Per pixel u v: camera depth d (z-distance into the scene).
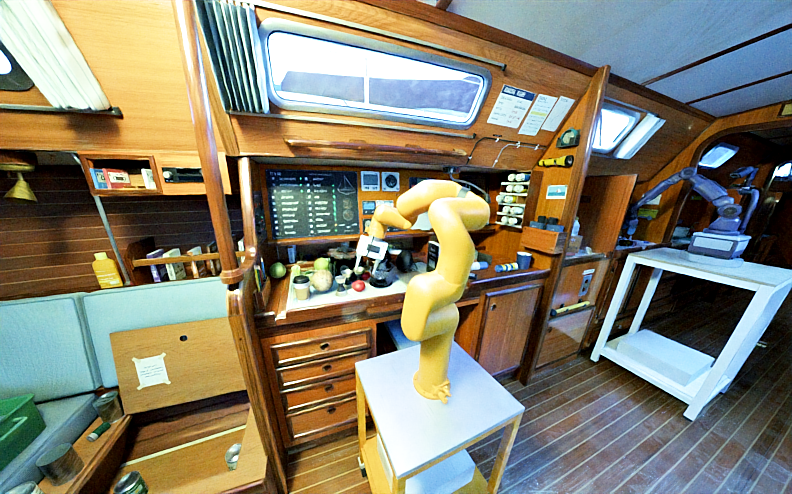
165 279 1.127
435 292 0.509
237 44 0.540
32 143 0.606
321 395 0.946
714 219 2.169
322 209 1.180
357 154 0.938
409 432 0.566
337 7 0.595
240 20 0.512
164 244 1.180
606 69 0.907
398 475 0.475
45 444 0.694
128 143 0.679
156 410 1.070
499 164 1.197
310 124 0.801
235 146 0.771
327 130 0.833
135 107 0.623
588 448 1.076
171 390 0.953
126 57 0.546
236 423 1.139
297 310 0.791
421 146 0.992
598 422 1.203
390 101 3.669
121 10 0.489
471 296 1.097
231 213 1.287
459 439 0.549
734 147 1.772
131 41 0.529
